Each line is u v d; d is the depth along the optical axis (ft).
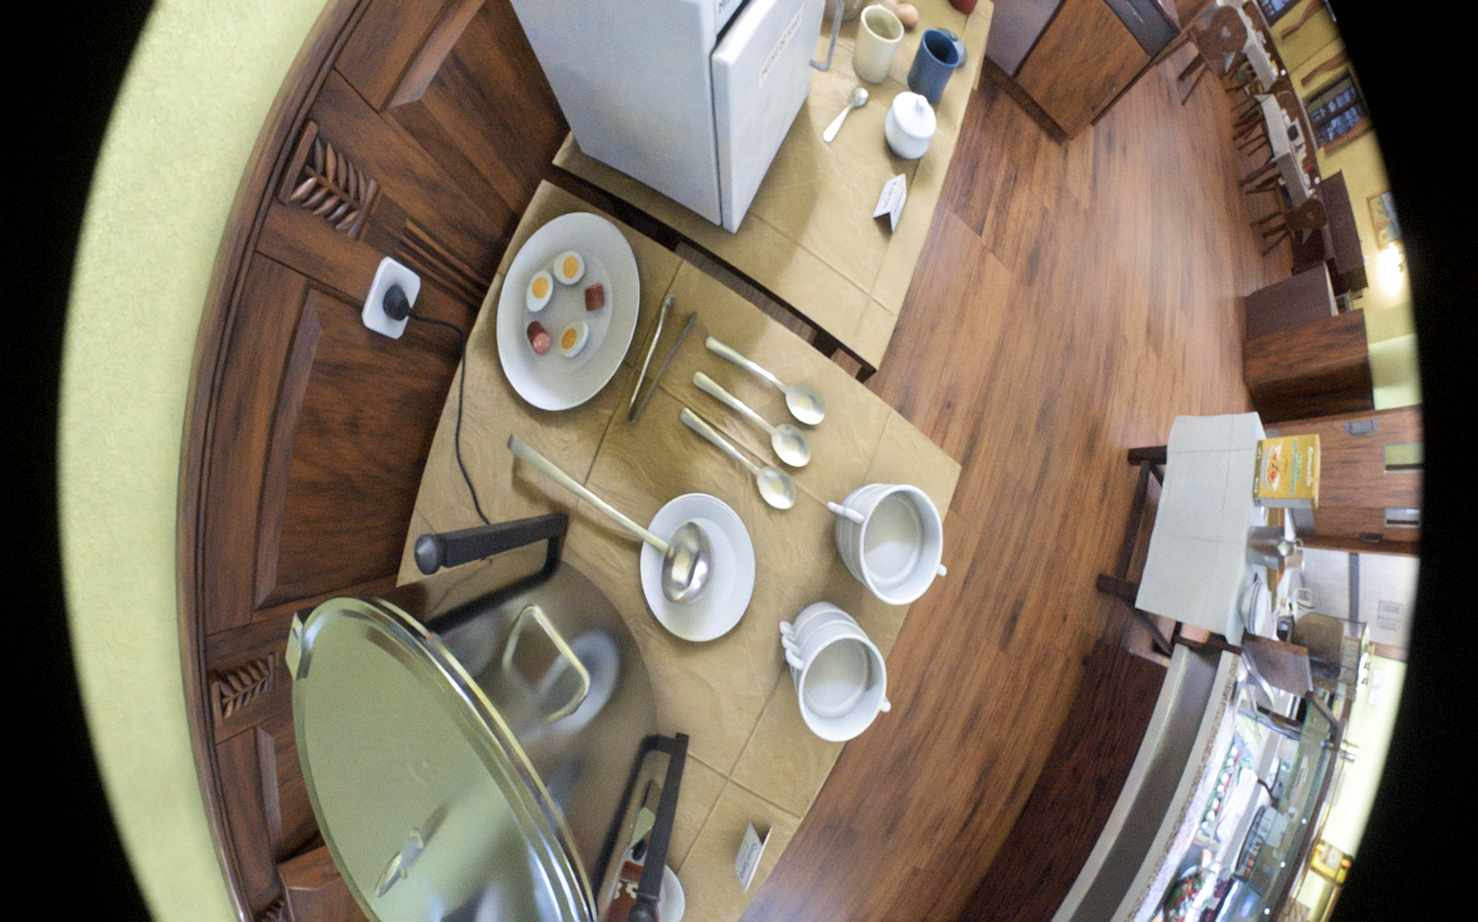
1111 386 4.442
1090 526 4.393
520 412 1.929
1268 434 3.772
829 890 4.278
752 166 1.631
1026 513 4.399
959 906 4.250
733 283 3.960
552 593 1.448
